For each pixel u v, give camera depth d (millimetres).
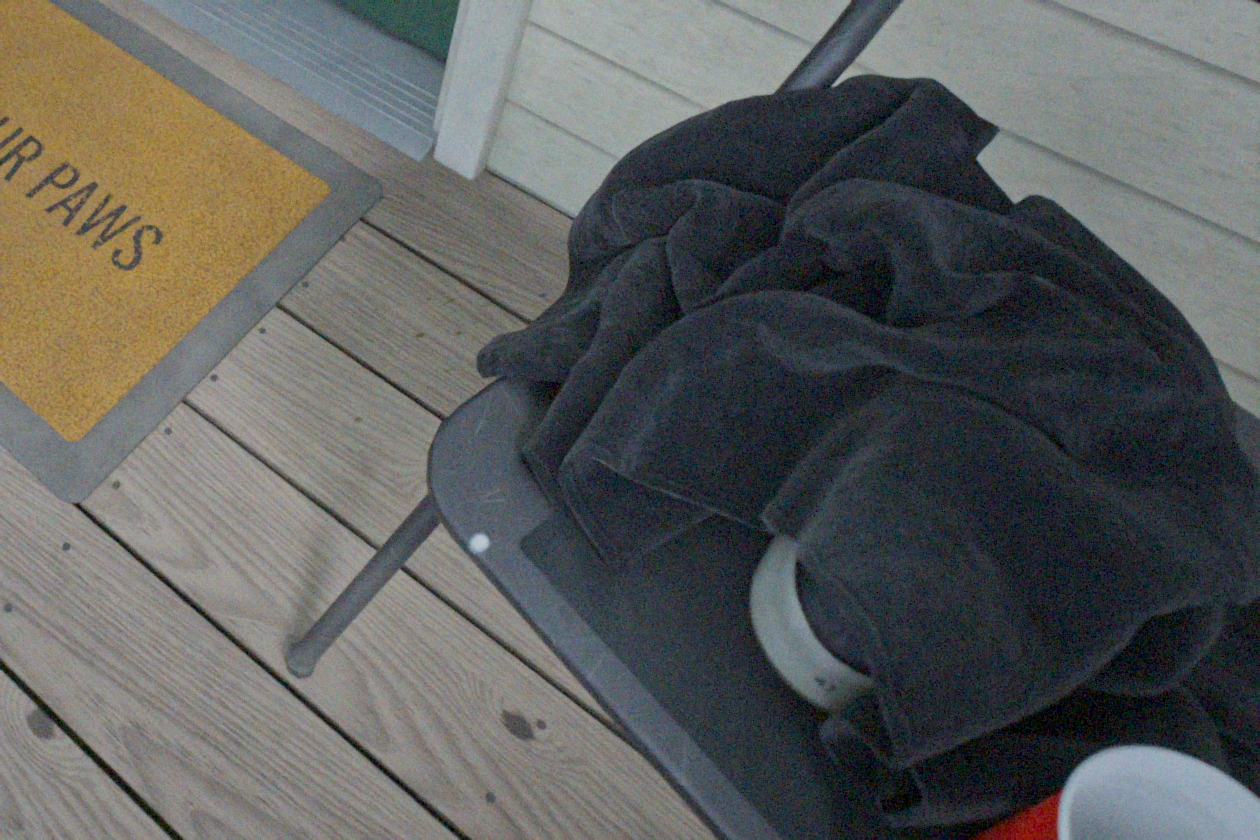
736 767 492
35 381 1117
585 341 611
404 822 880
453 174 1266
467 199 1244
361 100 1333
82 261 1202
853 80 621
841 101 617
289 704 936
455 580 992
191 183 1260
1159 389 453
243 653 962
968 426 464
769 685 512
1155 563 425
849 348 511
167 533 1029
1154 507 446
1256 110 721
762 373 552
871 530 453
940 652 426
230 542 1021
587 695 931
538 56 1112
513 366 605
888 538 450
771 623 511
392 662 953
